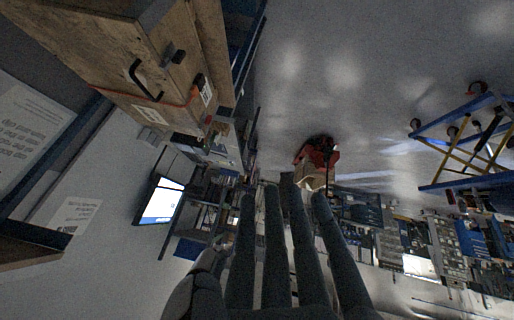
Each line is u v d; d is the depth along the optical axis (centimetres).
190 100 50.9
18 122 56.5
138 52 34.6
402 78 159.9
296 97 215.4
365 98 191.9
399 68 151.8
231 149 127.2
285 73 184.9
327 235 11.9
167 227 171.2
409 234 755.5
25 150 59.6
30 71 58.5
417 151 265.7
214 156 155.4
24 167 60.2
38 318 77.3
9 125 54.7
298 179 327.0
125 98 54.3
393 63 149.0
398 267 473.5
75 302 93.5
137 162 111.9
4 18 51.0
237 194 310.8
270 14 135.2
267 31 148.0
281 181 524.3
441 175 321.3
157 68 37.8
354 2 116.8
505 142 150.6
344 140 284.2
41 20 32.6
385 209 549.7
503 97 130.4
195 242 188.3
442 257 492.3
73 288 90.7
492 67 134.5
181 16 40.5
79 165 77.3
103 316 116.2
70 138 70.1
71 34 34.2
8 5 31.1
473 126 194.1
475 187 132.3
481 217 511.5
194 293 6.7
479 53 127.8
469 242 493.2
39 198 68.3
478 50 126.2
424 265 735.6
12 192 58.3
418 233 776.9
